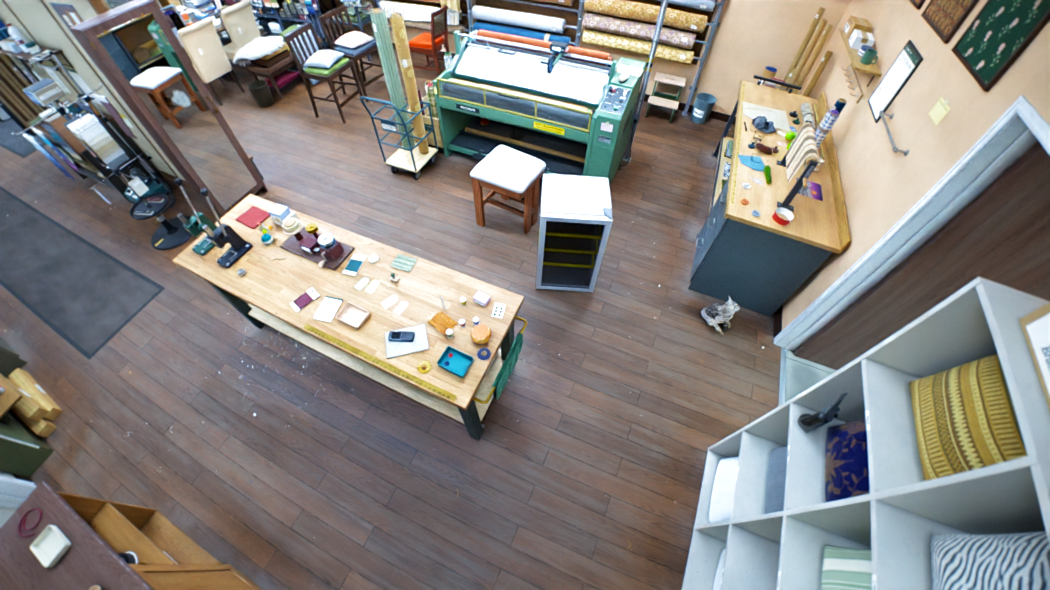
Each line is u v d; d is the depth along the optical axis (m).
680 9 4.148
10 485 2.035
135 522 1.971
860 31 2.755
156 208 3.301
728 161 3.927
